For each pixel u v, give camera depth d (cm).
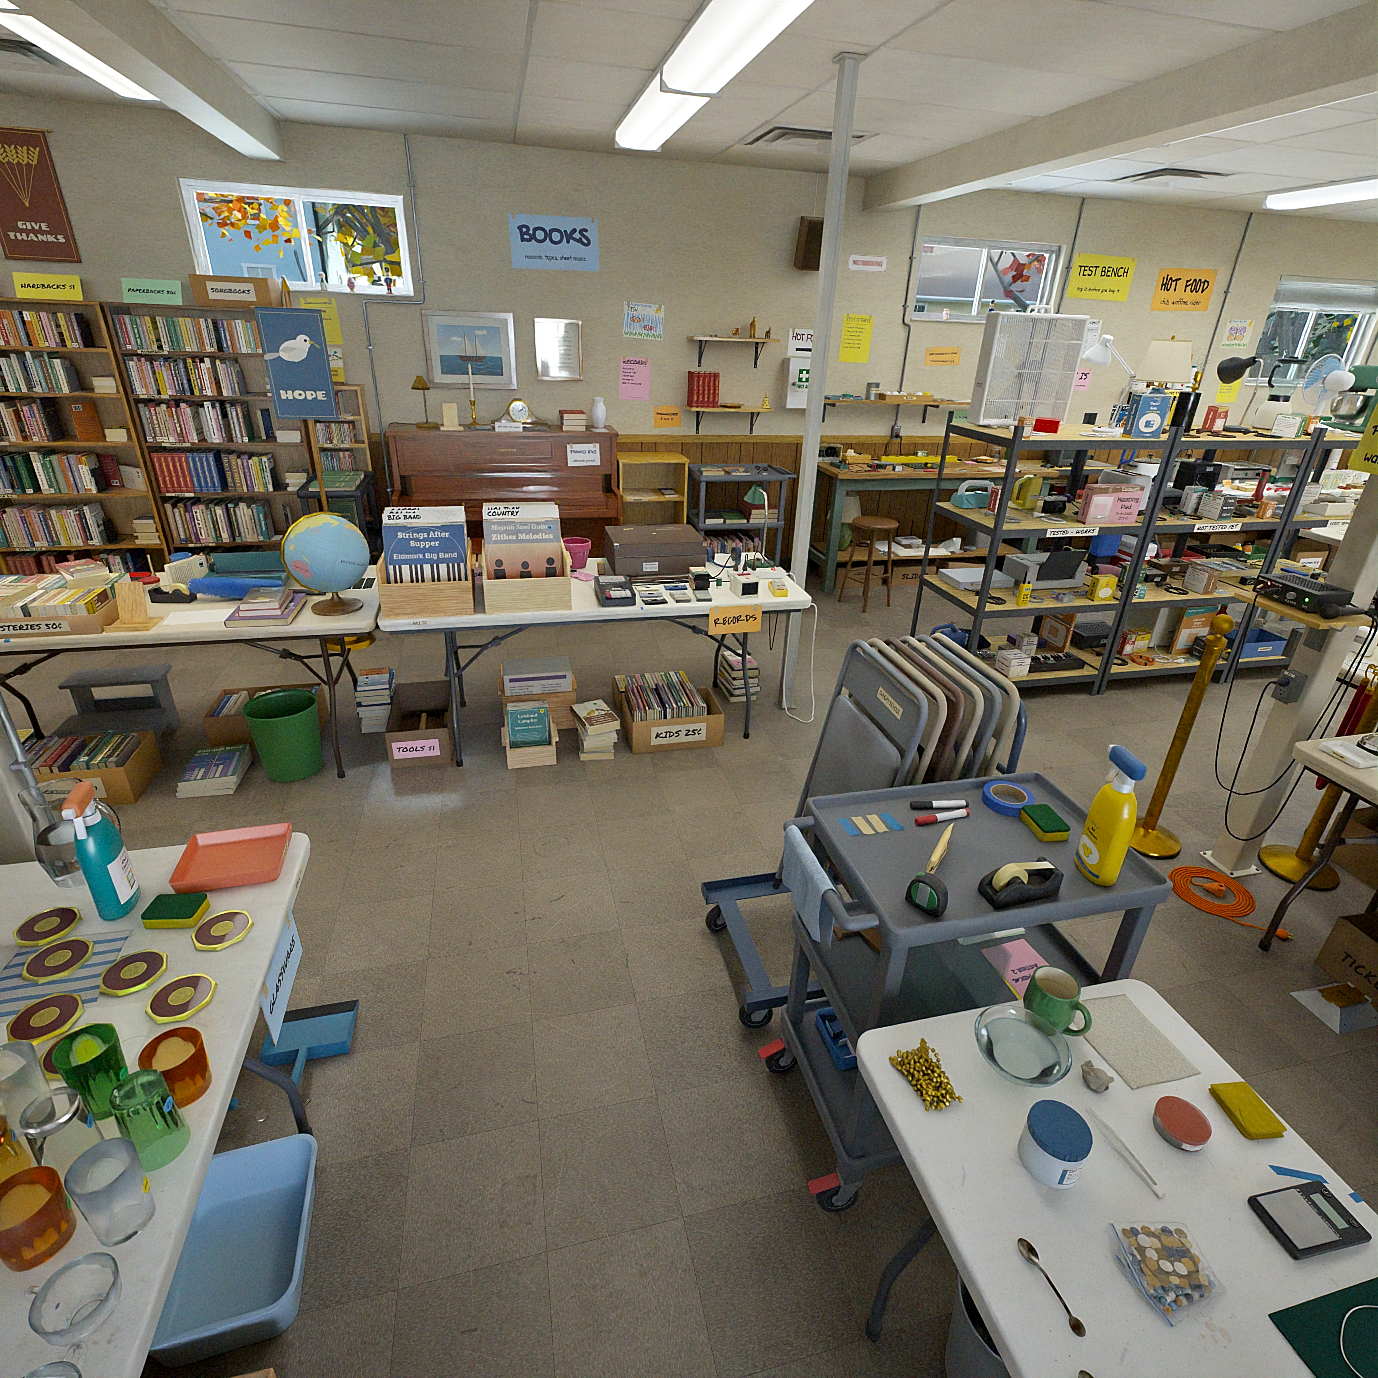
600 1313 154.8
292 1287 145.9
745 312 531.2
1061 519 388.7
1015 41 262.3
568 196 475.9
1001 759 360.9
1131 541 633.7
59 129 406.5
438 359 495.9
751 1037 215.4
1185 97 280.9
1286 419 394.1
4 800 165.3
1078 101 326.6
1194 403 387.3
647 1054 209.1
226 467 469.0
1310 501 444.6
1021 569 416.6
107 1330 89.5
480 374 505.7
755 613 331.6
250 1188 172.1
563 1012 220.6
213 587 302.3
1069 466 613.5
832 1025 197.1
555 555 321.9
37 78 363.2
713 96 305.1
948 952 177.9
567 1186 176.8
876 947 176.8
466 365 501.4
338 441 486.4
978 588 414.6
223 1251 162.0
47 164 410.0
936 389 590.4
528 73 319.9
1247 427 435.1
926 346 573.8
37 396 452.5
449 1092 196.9
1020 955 177.6
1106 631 456.7
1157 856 296.0
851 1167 163.4
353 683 367.9
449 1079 200.2
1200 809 329.0
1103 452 652.0
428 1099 194.9
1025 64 284.3
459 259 475.9
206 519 478.7
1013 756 193.4
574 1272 161.1
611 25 262.9
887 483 548.8
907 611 544.6
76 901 151.9
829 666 451.5
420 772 331.6
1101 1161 112.1
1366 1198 181.9
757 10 220.7
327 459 489.2
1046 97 322.8
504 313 492.7
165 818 295.7
